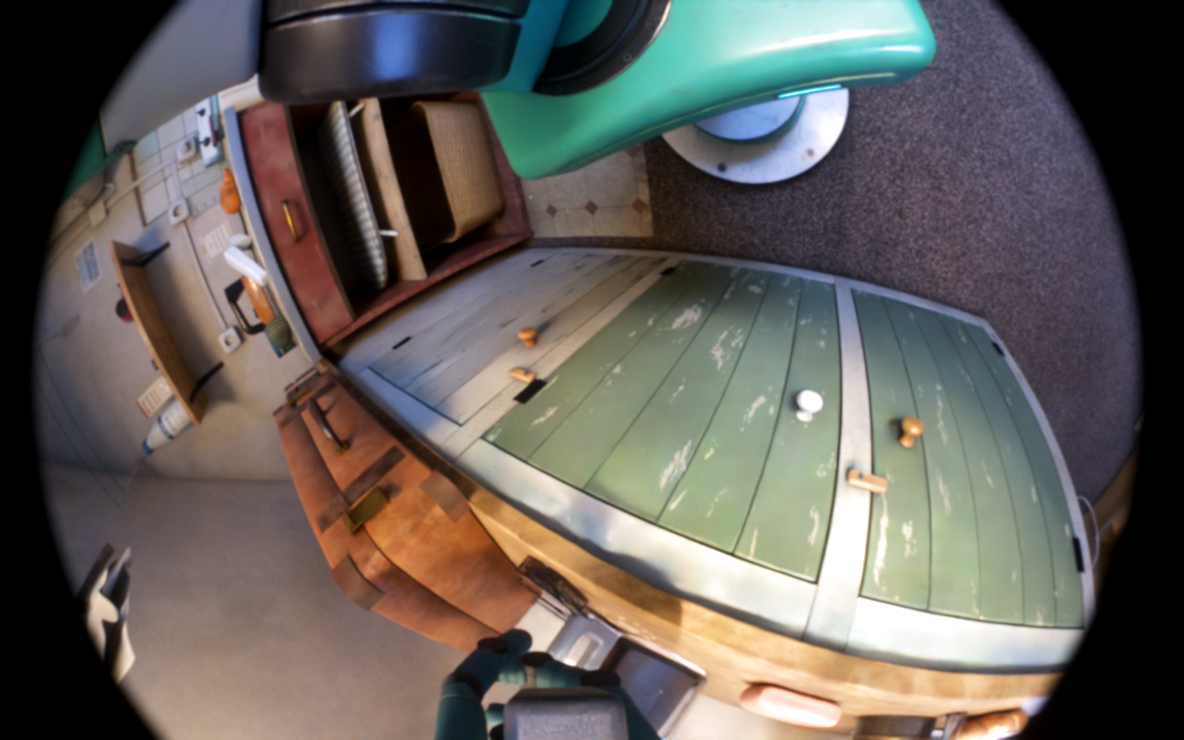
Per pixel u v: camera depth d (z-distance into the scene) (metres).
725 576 0.226
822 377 0.387
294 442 0.368
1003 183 0.226
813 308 0.537
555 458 0.362
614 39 0.117
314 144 0.719
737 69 0.102
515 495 0.328
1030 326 0.301
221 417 0.703
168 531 0.348
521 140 0.190
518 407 0.442
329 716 0.273
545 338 0.585
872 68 0.067
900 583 0.163
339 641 0.467
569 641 0.266
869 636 0.143
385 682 0.426
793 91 0.112
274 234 0.461
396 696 0.403
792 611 0.186
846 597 0.176
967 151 0.261
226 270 0.632
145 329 0.323
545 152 0.189
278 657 0.324
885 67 0.063
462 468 0.368
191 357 0.575
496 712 0.109
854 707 0.134
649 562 0.250
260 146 0.351
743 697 0.188
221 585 0.371
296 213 0.488
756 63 0.095
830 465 0.281
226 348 0.674
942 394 0.301
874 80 0.079
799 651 0.146
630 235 0.939
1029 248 0.236
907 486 0.229
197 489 0.571
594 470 0.340
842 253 0.613
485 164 0.956
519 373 0.488
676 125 0.167
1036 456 0.154
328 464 0.325
